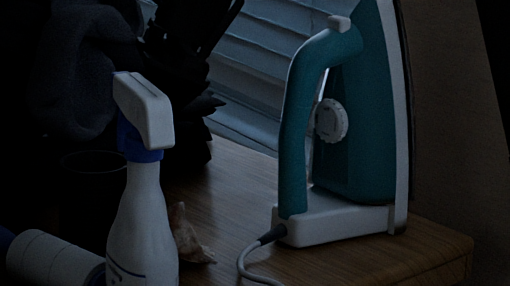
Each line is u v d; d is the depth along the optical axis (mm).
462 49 1530
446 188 1584
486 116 1511
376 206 1310
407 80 1305
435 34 1565
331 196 1322
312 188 1342
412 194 1325
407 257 1273
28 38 1376
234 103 2095
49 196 1309
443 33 1553
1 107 1367
